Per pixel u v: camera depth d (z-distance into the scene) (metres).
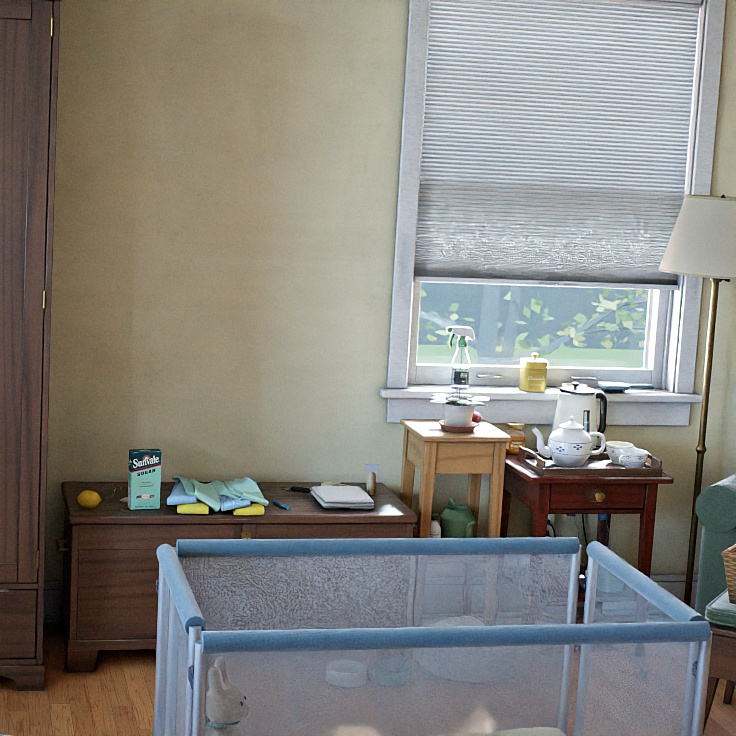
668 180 5.456
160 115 5.008
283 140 5.109
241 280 5.149
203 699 2.927
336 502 4.888
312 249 5.186
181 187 5.058
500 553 3.708
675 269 5.189
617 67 5.350
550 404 5.443
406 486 5.263
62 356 5.056
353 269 5.228
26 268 4.384
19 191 4.353
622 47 5.343
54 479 5.112
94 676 4.717
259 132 5.087
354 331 5.262
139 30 4.952
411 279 5.260
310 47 5.081
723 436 5.629
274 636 2.934
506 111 5.283
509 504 5.374
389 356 5.287
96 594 4.718
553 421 5.455
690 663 3.198
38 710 4.423
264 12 5.031
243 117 5.068
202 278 5.119
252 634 2.928
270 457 5.264
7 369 4.421
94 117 4.962
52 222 4.380
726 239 5.120
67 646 4.743
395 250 5.236
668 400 5.507
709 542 4.946
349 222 5.200
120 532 4.705
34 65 4.304
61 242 5.000
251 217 5.124
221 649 2.911
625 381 5.592
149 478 4.759
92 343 5.071
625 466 5.100
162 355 5.129
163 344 5.124
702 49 5.386
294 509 4.881
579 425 5.114
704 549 4.959
